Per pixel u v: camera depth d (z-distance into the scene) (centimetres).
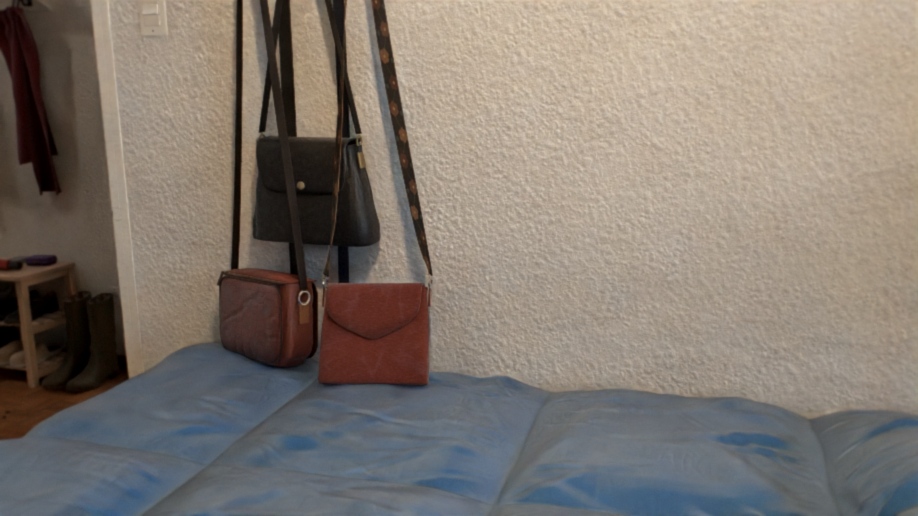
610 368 182.2
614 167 173.6
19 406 361.0
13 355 386.8
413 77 183.8
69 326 388.3
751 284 169.3
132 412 163.6
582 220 177.9
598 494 129.8
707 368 175.5
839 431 145.2
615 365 181.7
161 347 220.3
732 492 127.1
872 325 163.6
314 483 135.4
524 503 129.6
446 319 192.5
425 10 180.0
